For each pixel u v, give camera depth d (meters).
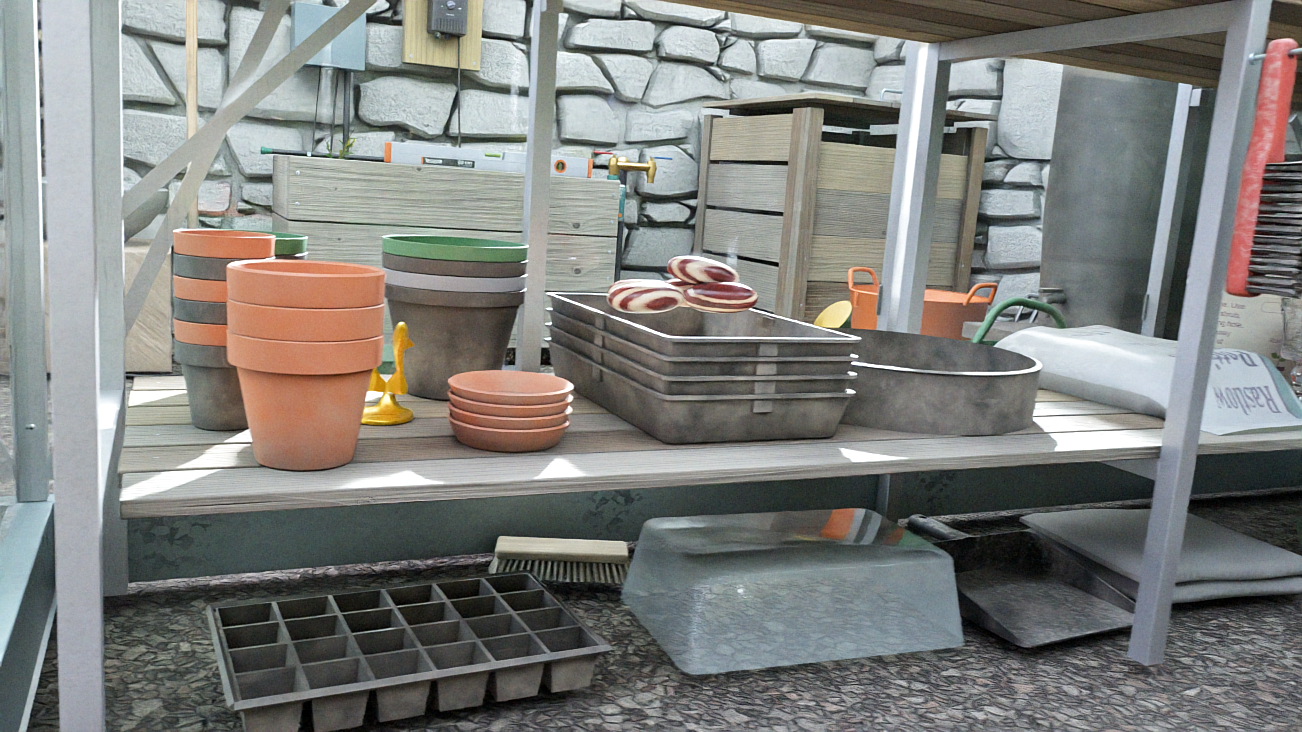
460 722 1.064
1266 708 1.229
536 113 1.410
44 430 1.234
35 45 1.164
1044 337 1.636
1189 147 1.934
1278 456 2.201
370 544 1.417
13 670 0.917
